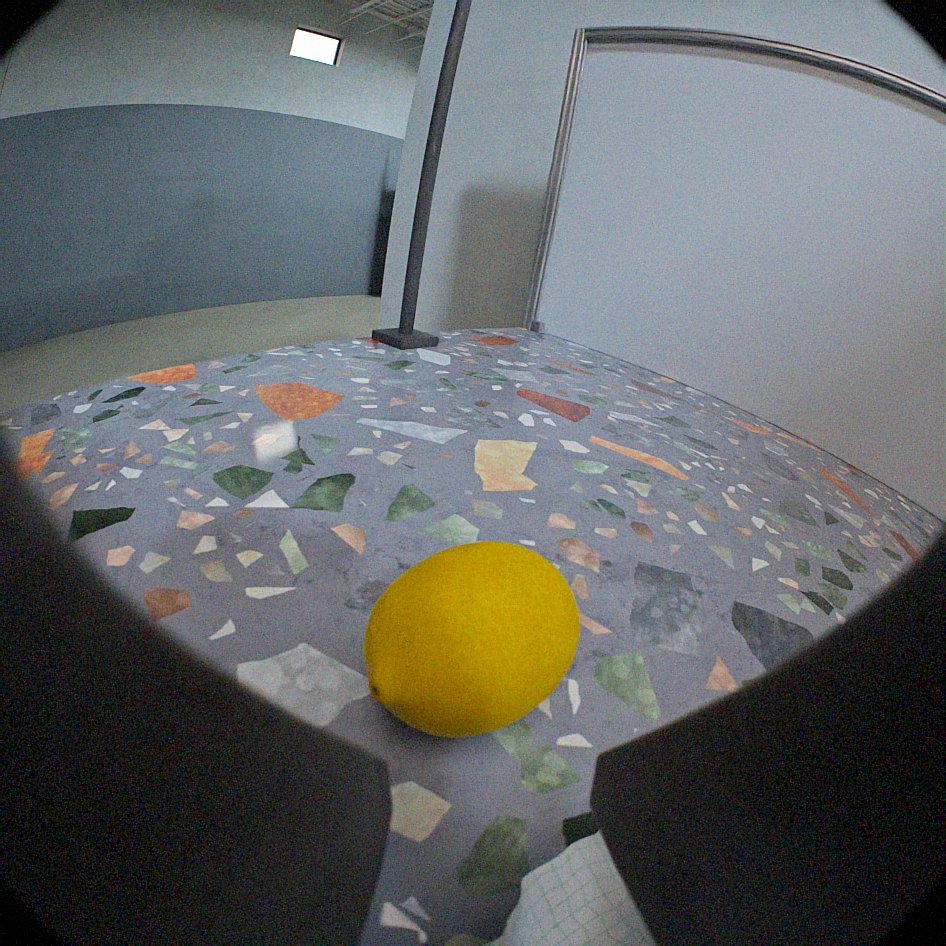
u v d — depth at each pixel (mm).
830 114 304
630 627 167
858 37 255
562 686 138
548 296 722
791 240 430
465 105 878
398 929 61
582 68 509
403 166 1071
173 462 215
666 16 488
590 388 474
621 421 393
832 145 326
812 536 259
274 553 172
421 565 113
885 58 243
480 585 101
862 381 419
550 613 104
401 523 207
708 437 406
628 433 368
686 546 226
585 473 285
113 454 209
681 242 542
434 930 62
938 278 289
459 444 293
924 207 265
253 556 168
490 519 222
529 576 109
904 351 361
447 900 70
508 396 397
